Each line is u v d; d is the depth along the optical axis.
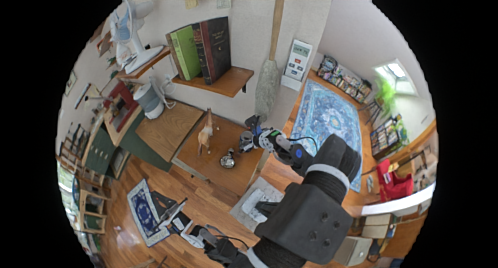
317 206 0.127
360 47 0.804
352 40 0.803
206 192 1.282
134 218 1.010
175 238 1.012
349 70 1.843
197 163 0.598
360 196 1.212
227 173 0.582
